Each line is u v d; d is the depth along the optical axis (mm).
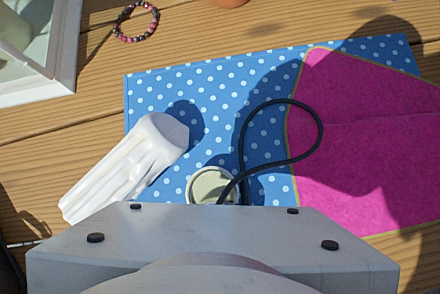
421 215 239
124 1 347
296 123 270
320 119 273
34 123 315
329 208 251
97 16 346
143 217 112
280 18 313
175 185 275
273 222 111
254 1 323
